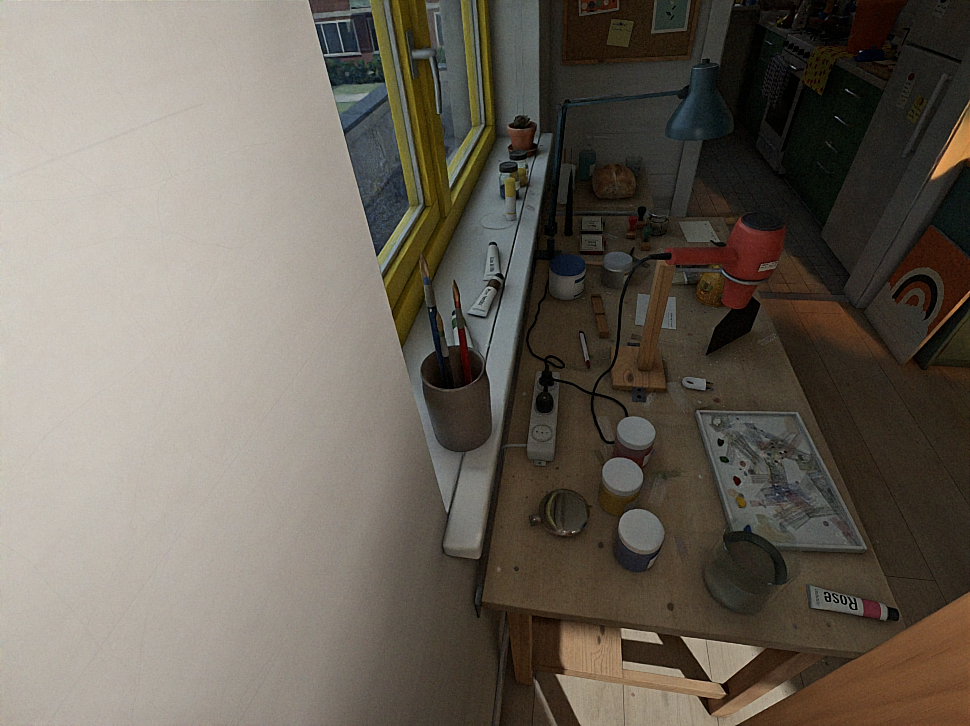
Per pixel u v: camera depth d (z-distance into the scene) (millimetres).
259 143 185
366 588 318
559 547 798
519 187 1173
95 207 122
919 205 1971
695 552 773
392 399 348
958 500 1565
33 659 111
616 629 1182
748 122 4219
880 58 2582
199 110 154
